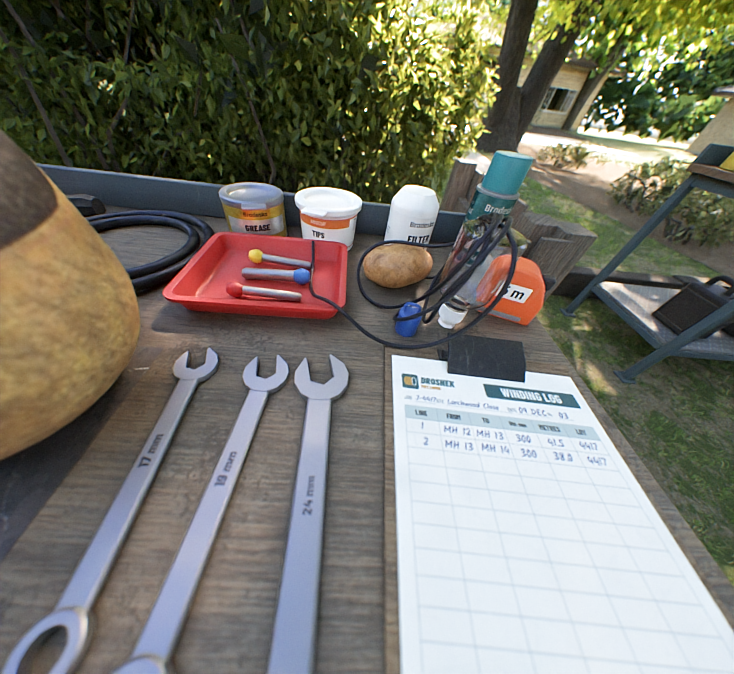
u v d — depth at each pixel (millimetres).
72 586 137
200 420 214
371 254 350
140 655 122
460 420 232
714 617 155
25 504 163
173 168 1787
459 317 309
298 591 143
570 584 159
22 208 132
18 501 164
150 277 318
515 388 264
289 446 206
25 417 142
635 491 203
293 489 185
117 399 219
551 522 182
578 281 1726
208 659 129
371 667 132
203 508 166
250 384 234
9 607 134
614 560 170
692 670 139
